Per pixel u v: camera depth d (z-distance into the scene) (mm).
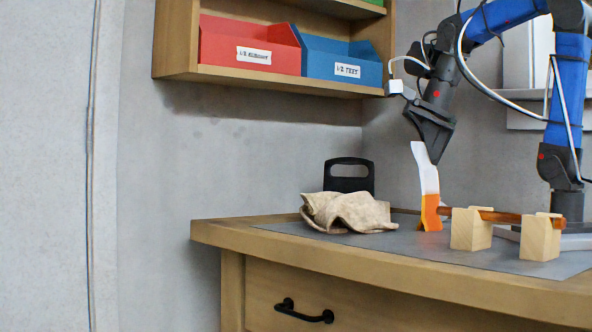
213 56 1117
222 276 1144
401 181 1517
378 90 1424
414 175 1486
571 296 592
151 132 1189
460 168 1383
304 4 1383
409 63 1164
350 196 1062
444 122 1106
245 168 1357
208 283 1301
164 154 1212
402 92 1121
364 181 1312
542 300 619
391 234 1025
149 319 1201
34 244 1028
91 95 1094
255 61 1185
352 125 1592
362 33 1522
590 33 928
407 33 1496
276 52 1222
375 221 1038
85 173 1096
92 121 1097
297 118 1457
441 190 1424
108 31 1095
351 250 863
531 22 1231
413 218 1273
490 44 1314
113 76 1108
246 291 1102
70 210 1077
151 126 1188
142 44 1162
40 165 1032
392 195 1539
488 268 728
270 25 1342
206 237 1112
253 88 1360
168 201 1224
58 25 1037
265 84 1261
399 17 1514
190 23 1065
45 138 1036
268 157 1401
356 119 1601
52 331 1054
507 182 1288
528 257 782
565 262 758
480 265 748
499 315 712
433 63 1146
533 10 968
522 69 1237
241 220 1173
